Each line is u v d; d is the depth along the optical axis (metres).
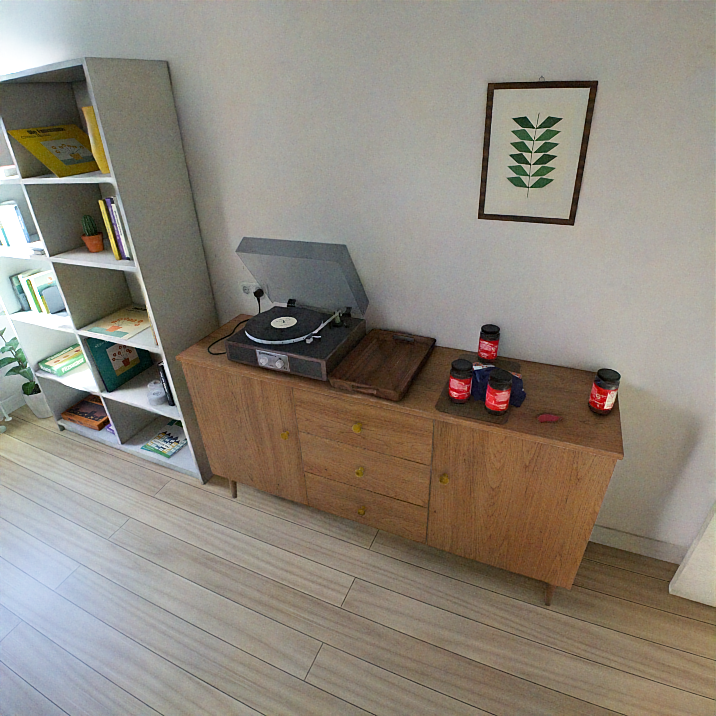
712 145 1.125
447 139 1.396
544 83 1.206
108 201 1.701
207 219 1.939
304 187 1.678
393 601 1.717
